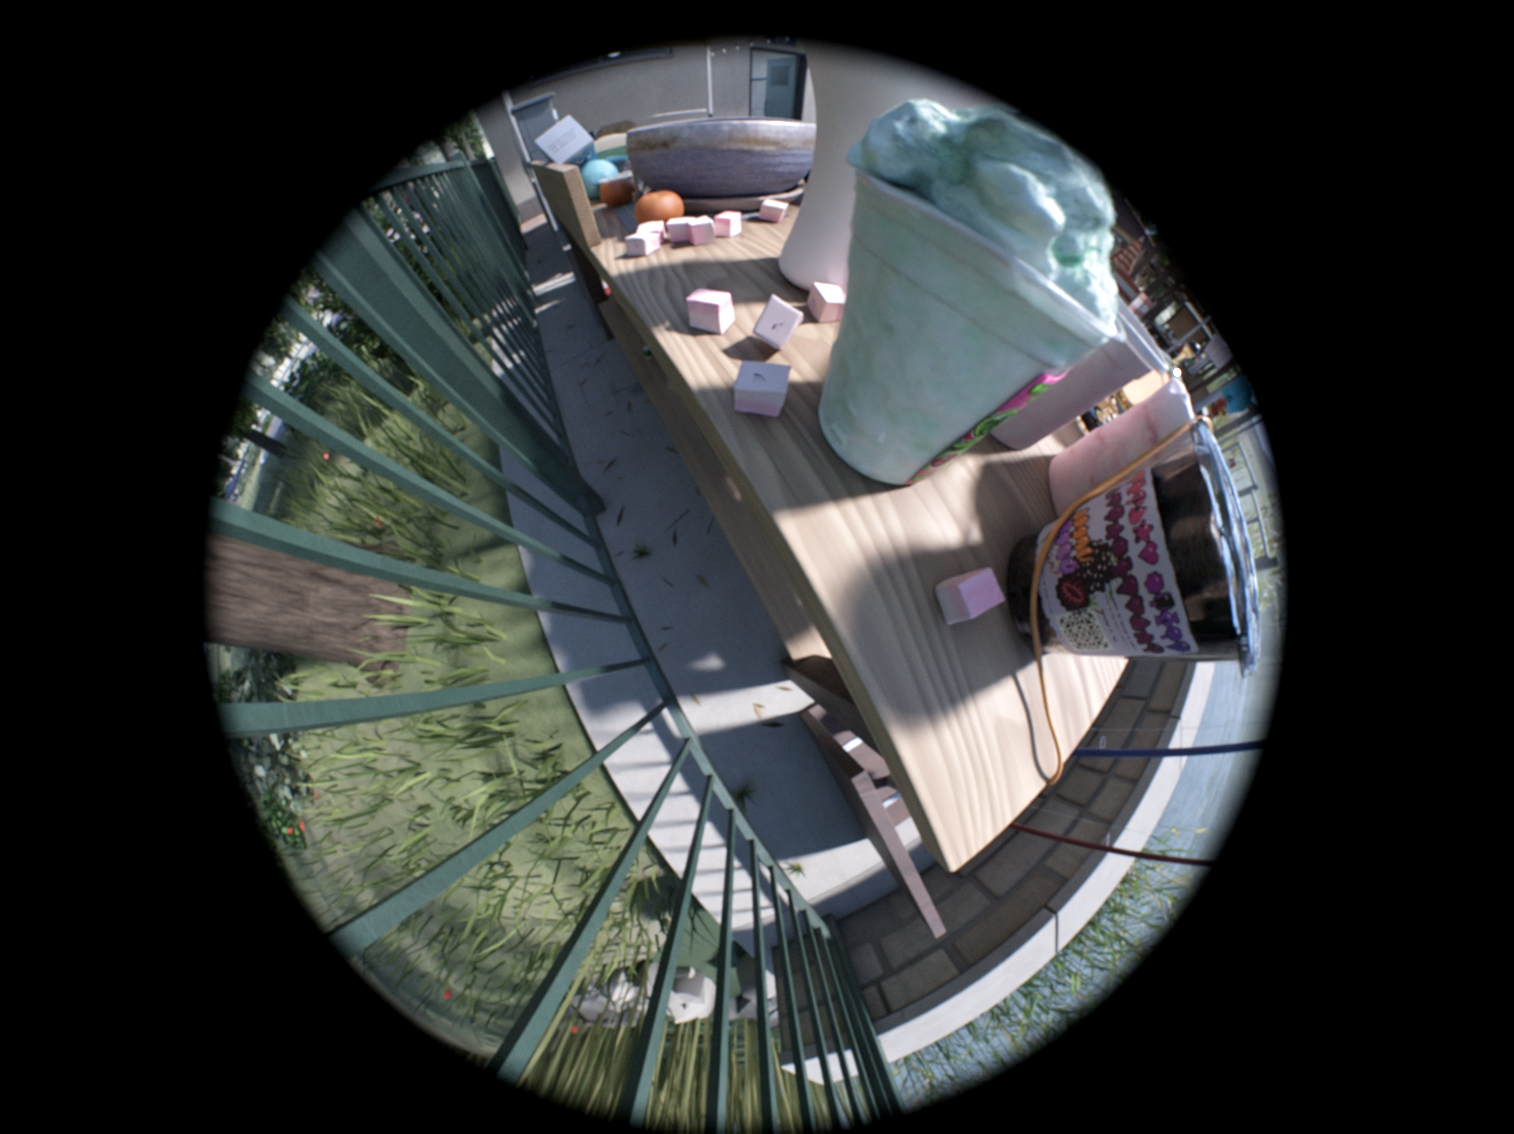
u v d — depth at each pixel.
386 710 0.114
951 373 0.079
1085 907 0.266
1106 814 0.422
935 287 0.055
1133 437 0.089
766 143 0.133
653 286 0.209
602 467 1.064
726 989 0.196
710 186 0.194
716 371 0.187
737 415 0.180
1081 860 0.375
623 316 0.947
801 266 0.180
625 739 0.446
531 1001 0.061
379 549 0.919
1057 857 0.456
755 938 0.358
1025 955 0.258
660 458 1.069
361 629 0.748
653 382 0.874
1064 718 0.147
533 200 1.563
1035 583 0.131
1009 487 0.176
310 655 0.506
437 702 0.164
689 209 0.235
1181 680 0.446
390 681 0.923
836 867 0.827
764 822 0.864
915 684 0.154
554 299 1.299
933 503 0.172
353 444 0.122
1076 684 0.151
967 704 0.151
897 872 0.449
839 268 0.168
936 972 0.365
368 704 0.101
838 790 0.883
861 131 0.056
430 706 0.155
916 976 0.386
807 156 0.161
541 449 0.624
